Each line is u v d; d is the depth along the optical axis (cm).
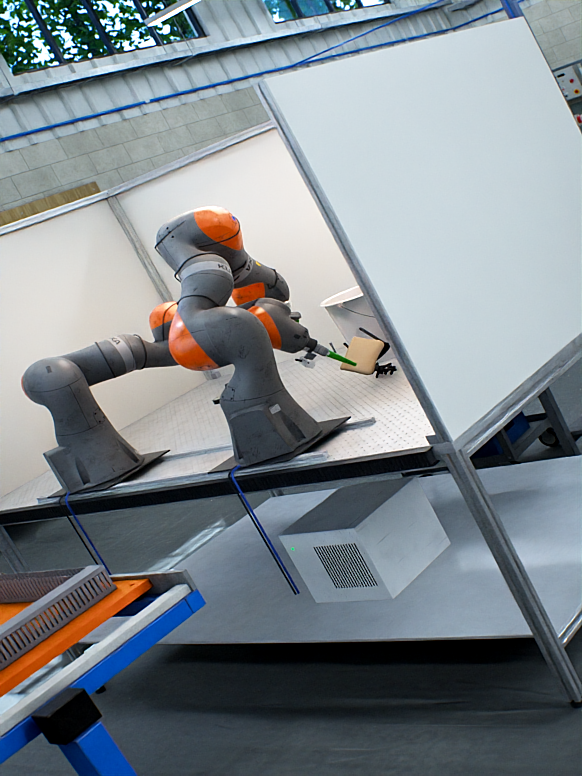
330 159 237.5
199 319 283.1
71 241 429.9
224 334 279.9
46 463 399.2
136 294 447.7
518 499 360.9
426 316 249.5
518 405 273.1
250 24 1032.7
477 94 289.9
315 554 329.2
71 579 210.6
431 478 417.1
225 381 445.8
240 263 320.0
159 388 445.3
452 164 272.4
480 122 287.4
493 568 314.8
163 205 435.9
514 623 276.4
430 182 263.4
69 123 840.7
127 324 440.9
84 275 430.9
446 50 284.0
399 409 293.4
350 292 381.2
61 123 828.0
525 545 322.0
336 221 235.4
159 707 357.9
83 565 559.8
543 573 298.6
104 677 188.3
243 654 376.1
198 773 304.2
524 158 299.9
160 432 390.2
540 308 287.0
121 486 321.6
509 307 276.0
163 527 574.5
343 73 248.5
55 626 201.7
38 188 804.8
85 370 340.0
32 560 607.4
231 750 310.8
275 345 321.4
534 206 297.5
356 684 323.3
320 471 268.8
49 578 218.4
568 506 338.4
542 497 354.3
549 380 285.2
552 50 1267.4
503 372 267.2
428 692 302.2
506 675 295.0
